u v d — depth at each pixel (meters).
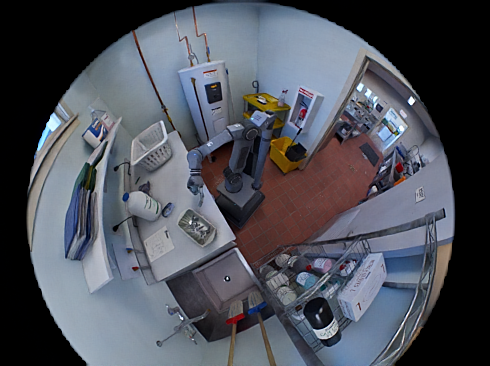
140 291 0.456
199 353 0.431
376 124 1.809
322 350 0.199
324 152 2.037
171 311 0.515
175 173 0.835
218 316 1.047
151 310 0.433
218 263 1.481
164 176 0.832
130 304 0.331
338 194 1.774
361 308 0.182
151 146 0.909
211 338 0.645
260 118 0.385
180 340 0.424
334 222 1.331
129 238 0.605
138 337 0.223
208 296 1.175
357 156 2.094
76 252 0.137
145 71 0.386
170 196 0.784
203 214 0.746
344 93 0.465
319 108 0.866
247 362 0.310
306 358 0.088
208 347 0.529
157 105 0.941
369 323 0.148
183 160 0.866
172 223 0.733
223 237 0.709
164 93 0.842
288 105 1.161
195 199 0.774
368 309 0.210
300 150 1.492
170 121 1.242
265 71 0.938
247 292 1.303
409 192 0.256
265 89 1.255
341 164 1.970
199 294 1.065
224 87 0.884
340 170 1.923
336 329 0.175
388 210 0.435
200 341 0.546
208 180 1.840
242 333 0.607
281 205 1.722
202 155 0.561
